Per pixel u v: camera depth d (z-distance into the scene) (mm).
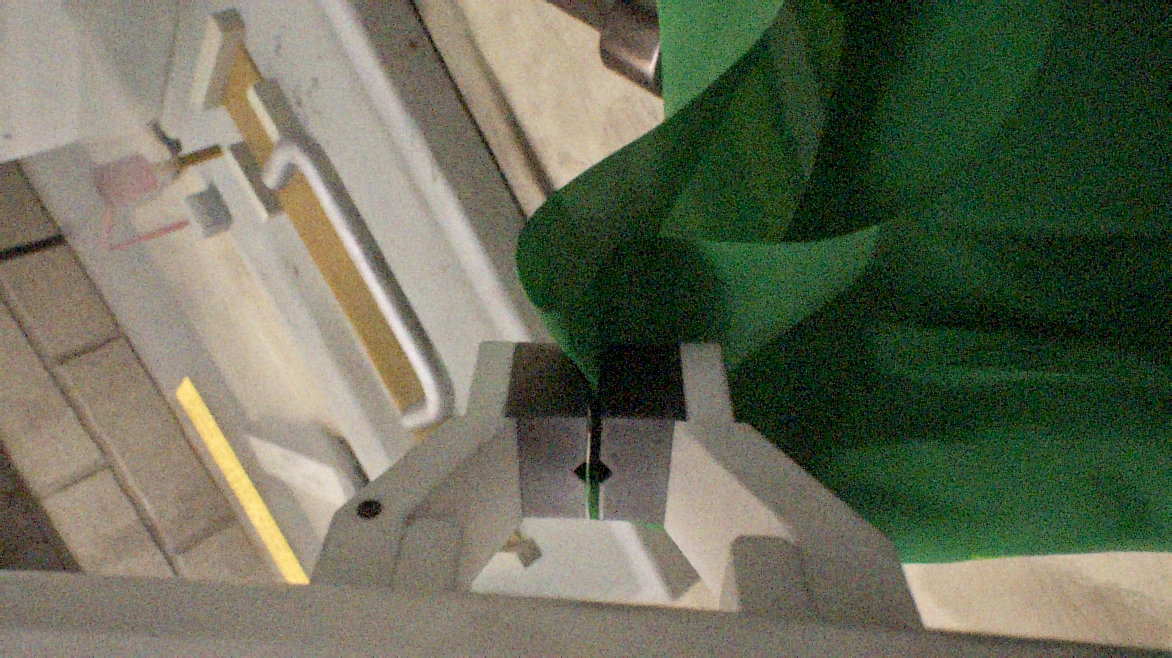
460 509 87
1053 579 226
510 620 60
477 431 89
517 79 289
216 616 62
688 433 85
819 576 69
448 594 63
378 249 257
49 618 64
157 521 766
